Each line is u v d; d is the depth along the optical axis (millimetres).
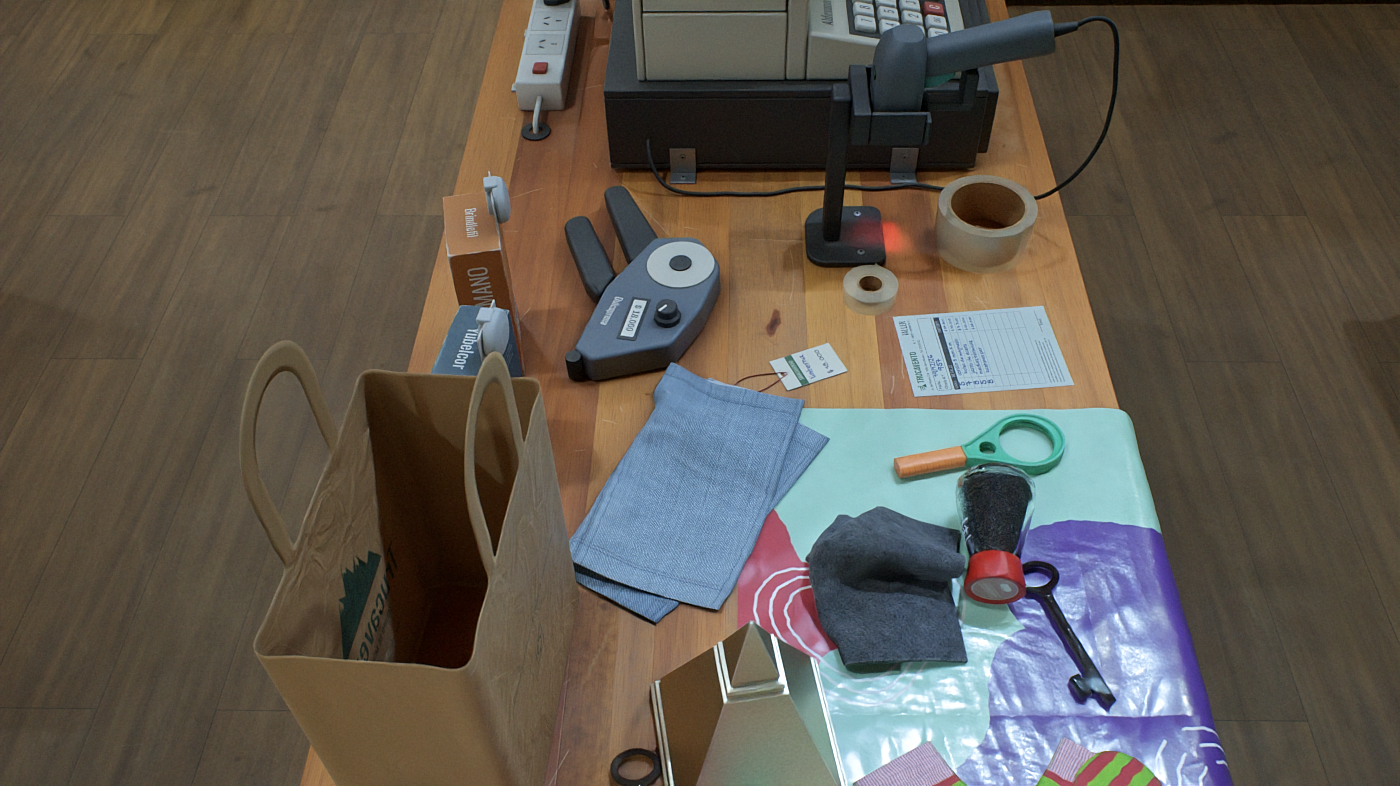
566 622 888
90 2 3306
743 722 747
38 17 3257
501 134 1344
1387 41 3068
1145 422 2221
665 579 936
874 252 1188
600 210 1251
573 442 1039
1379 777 1755
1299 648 1900
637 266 1141
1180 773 822
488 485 838
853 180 1278
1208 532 2052
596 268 1149
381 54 3105
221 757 1806
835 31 1186
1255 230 2580
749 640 714
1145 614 907
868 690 873
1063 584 931
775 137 1253
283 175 2767
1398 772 1760
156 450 2215
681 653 899
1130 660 885
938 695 869
